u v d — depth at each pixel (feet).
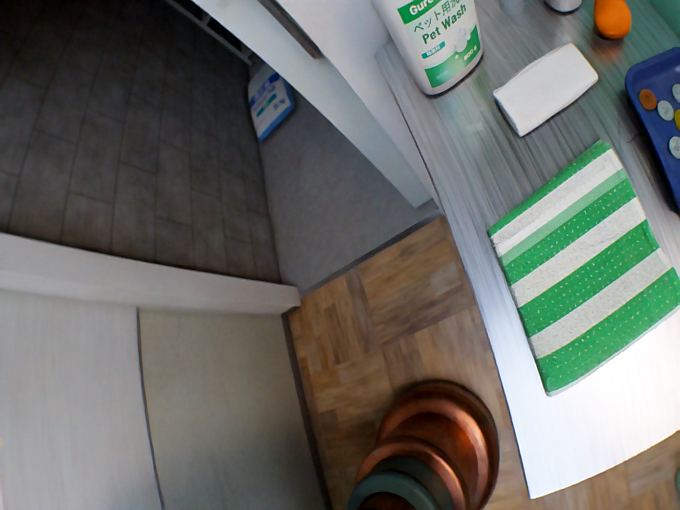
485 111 1.043
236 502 3.101
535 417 0.809
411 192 3.813
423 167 2.601
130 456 2.323
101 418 2.226
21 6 2.140
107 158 3.223
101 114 3.270
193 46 5.730
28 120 2.237
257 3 1.339
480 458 2.754
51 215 2.360
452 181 1.095
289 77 1.840
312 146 5.695
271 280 5.438
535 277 0.838
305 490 4.099
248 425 3.791
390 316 4.325
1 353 1.541
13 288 1.782
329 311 4.952
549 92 0.853
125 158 3.493
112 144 3.344
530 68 0.902
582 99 0.819
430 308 4.000
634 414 0.608
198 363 3.523
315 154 5.617
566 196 0.802
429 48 0.931
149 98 4.187
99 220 2.916
